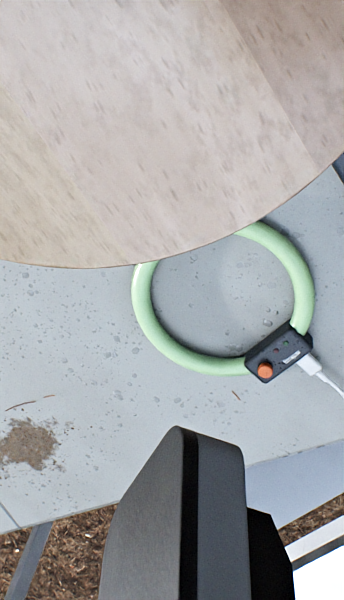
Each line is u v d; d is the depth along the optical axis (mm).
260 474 1280
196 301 552
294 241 513
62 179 218
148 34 193
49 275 562
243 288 539
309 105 195
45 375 613
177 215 218
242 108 199
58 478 674
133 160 212
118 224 223
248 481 1293
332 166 463
